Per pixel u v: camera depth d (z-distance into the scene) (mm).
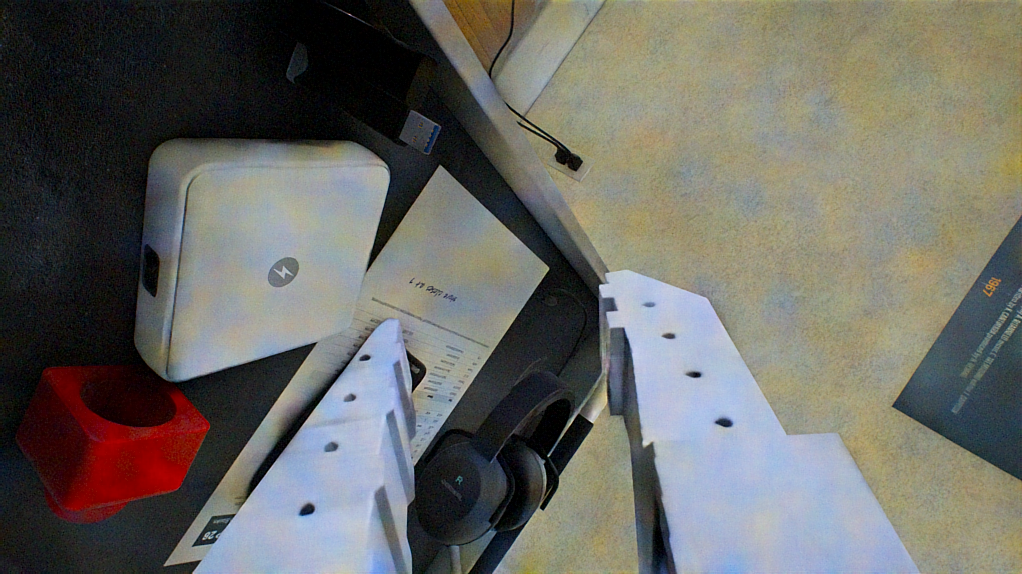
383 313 394
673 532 51
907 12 1444
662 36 1647
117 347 262
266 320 274
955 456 1187
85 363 254
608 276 112
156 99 221
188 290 236
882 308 1297
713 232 1461
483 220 426
